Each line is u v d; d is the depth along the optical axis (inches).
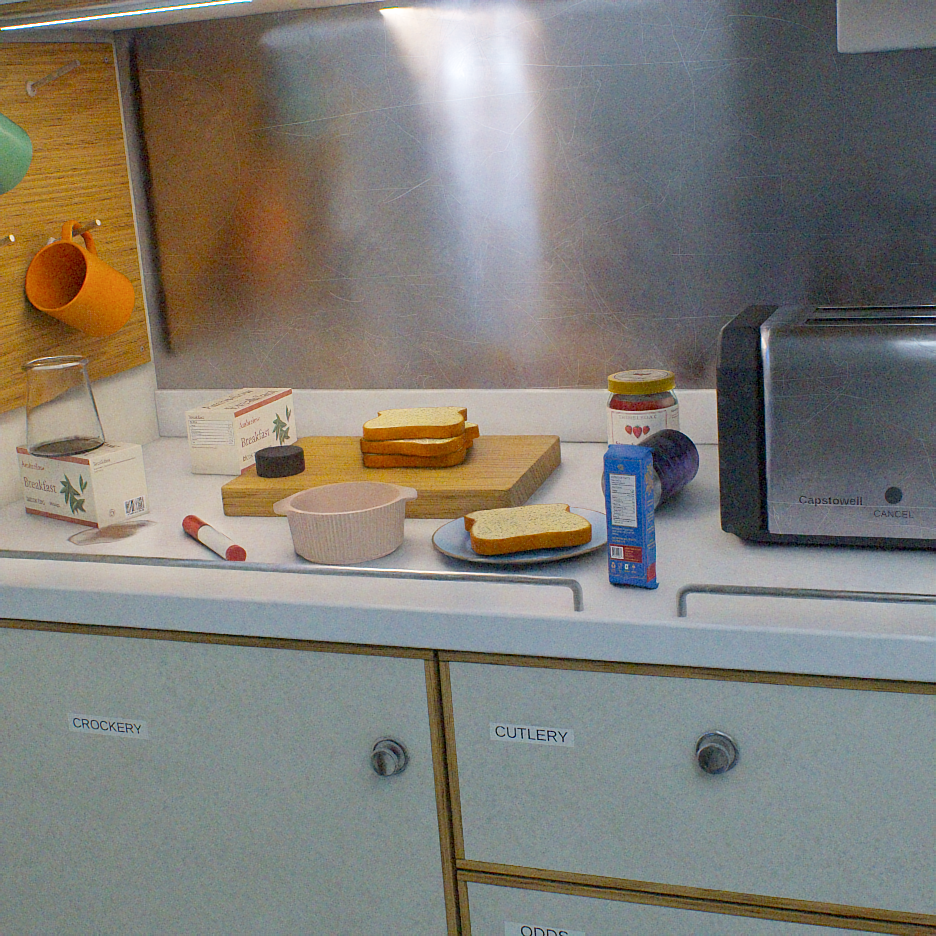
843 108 57.68
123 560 49.45
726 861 44.16
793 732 42.31
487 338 65.64
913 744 41.10
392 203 65.61
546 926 47.08
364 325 67.66
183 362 71.69
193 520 54.53
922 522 45.96
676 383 63.05
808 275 59.86
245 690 48.94
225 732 49.70
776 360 46.38
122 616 49.47
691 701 43.21
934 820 41.45
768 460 47.32
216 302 70.16
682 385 62.97
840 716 41.67
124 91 69.01
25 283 61.84
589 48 60.67
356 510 53.29
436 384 67.12
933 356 44.63
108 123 67.30
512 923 47.47
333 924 50.18
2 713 53.16
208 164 68.41
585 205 62.46
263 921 51.26
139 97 68.81
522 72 61.95
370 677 47.02
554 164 62.48
